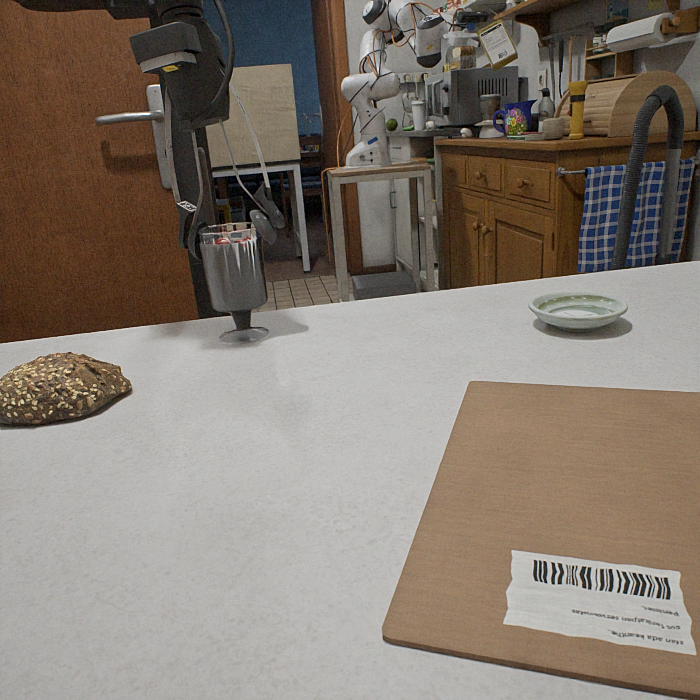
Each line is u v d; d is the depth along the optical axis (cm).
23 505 38.4
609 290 73.1
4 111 127.8
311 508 35.8
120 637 27.4
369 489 37.2
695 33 174.2
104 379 52.4
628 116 173.0
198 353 63.3
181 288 145.2
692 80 178.3
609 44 195.3
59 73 126.7
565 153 173.8
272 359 59.9
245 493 37.8
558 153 174.0
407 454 40.8
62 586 30.9
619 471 36.2
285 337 66.0
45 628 28.2
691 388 46.5
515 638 25.2
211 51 59.6
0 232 135.9
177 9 58.6
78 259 140.0
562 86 253.2
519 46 287.1
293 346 63.0
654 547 29.7
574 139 177.4
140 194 136.9
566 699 22.7
